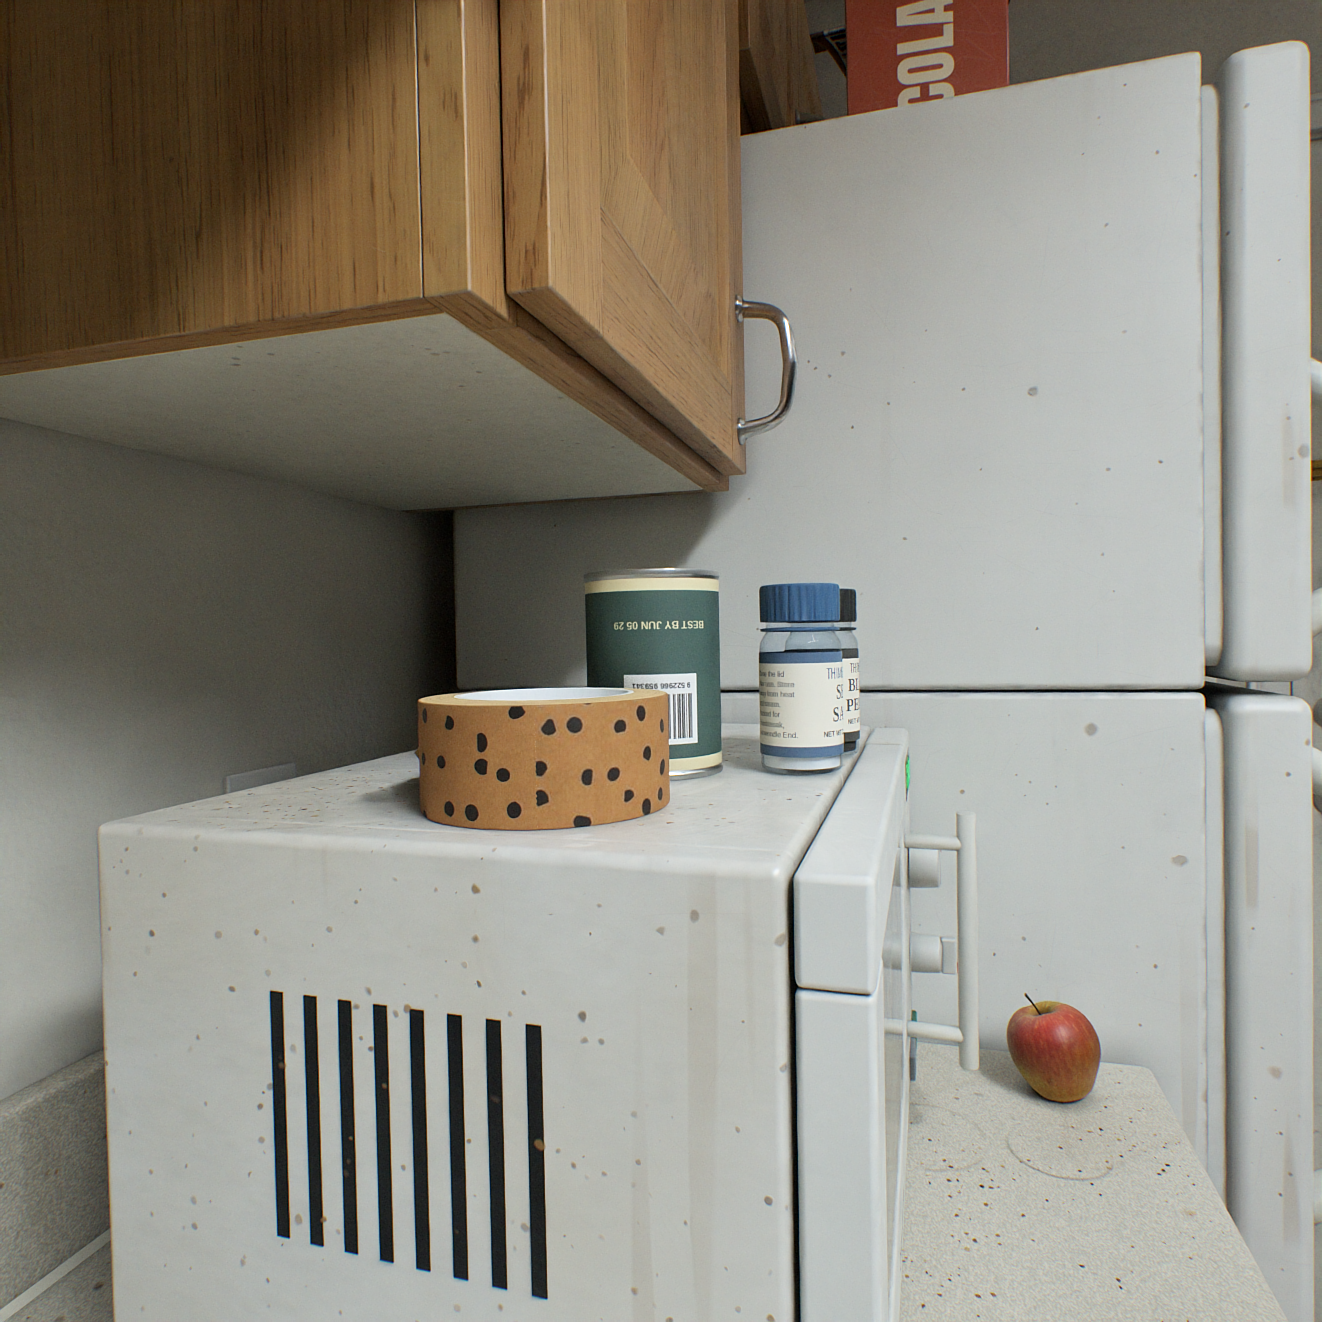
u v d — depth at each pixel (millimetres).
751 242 740
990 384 689
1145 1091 620
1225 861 661
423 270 308
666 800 380
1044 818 686
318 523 704
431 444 539
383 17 310
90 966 504
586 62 361
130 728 532
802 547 735
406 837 330
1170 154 649
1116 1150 551
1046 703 684
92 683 508
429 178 306
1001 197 683
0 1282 432
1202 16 1445
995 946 699
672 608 445
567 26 341
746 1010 283
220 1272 354
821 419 727
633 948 295
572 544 794
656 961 292
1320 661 1424
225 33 329
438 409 458
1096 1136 567
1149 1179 522
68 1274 461
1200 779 655
